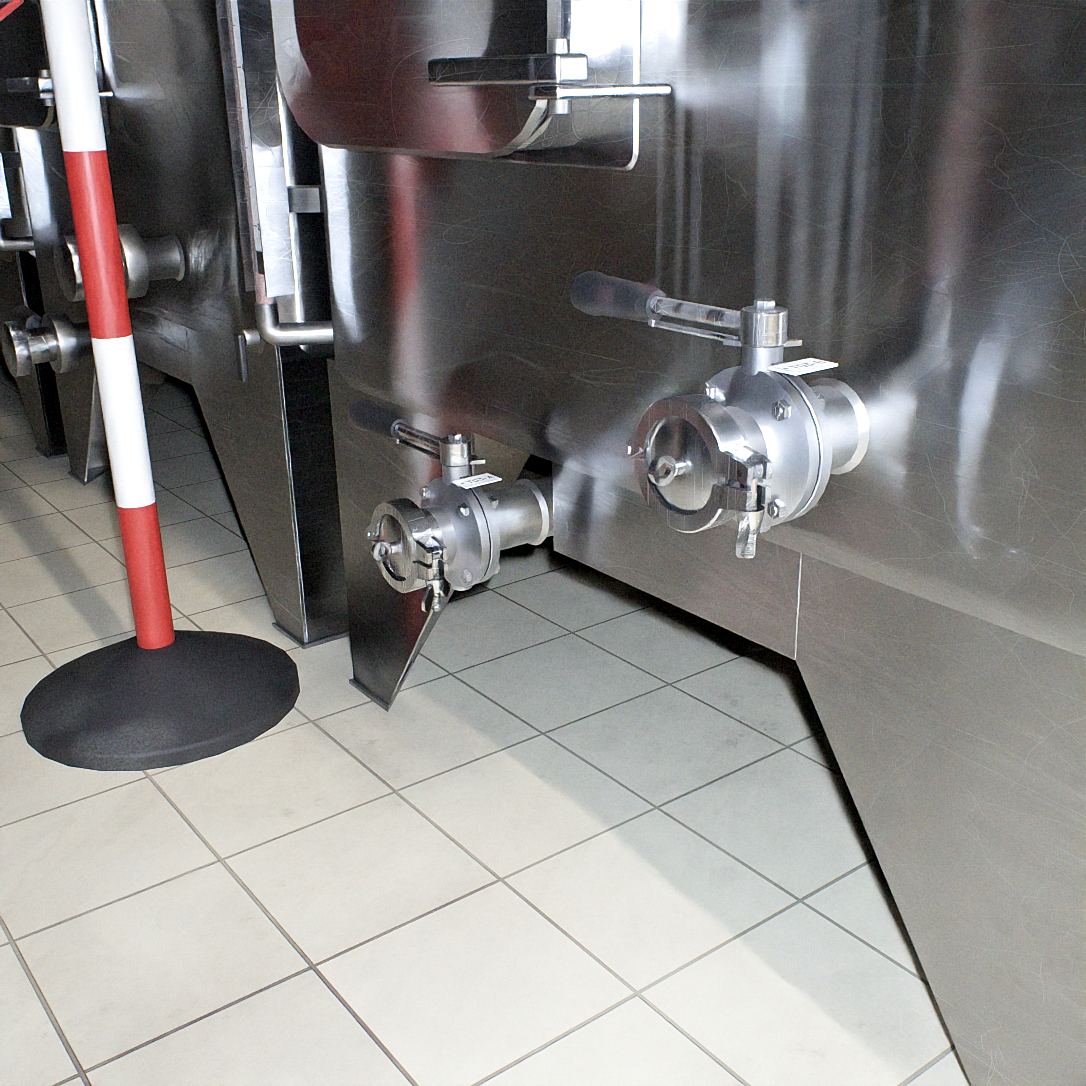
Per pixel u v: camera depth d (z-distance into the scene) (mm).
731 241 767
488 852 1103
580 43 780
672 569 906
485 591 1665
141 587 1315
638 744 1276
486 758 1256
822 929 995
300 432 1425
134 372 1247
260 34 1147
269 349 1392
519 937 993
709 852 1096
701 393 706
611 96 751
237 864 1093
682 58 764
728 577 858
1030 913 715
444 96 861
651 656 1469
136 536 1294
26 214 2154
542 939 990
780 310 670
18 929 1015
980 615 690
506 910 1026
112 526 1941
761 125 726
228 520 1957
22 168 1974
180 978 955
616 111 818
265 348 1400
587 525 978
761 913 1015
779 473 675
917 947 794
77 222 1183
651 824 1139
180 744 1254
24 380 2322
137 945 993
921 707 745
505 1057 872
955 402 662
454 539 985
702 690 1385
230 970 963
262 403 1443
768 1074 852
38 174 1908
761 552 826
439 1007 920
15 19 1595
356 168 1118
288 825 1149
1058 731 671
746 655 1466
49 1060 877
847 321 708
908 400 686
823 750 1257
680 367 831
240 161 1219
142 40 1451
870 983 935
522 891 1049
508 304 975
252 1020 911
